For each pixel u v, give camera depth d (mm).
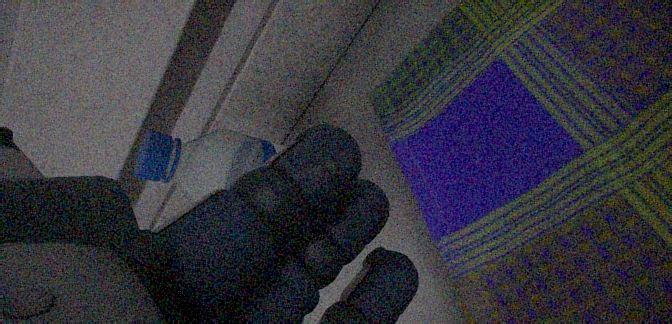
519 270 175
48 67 270
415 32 291
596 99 169
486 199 196
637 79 159
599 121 167
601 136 166
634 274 143
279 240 61
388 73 305
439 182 220
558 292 161
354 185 84
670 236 137
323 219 78
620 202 153
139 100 305
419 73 256
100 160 333
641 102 156
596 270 152
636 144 156
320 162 64
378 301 82
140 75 291
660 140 148
